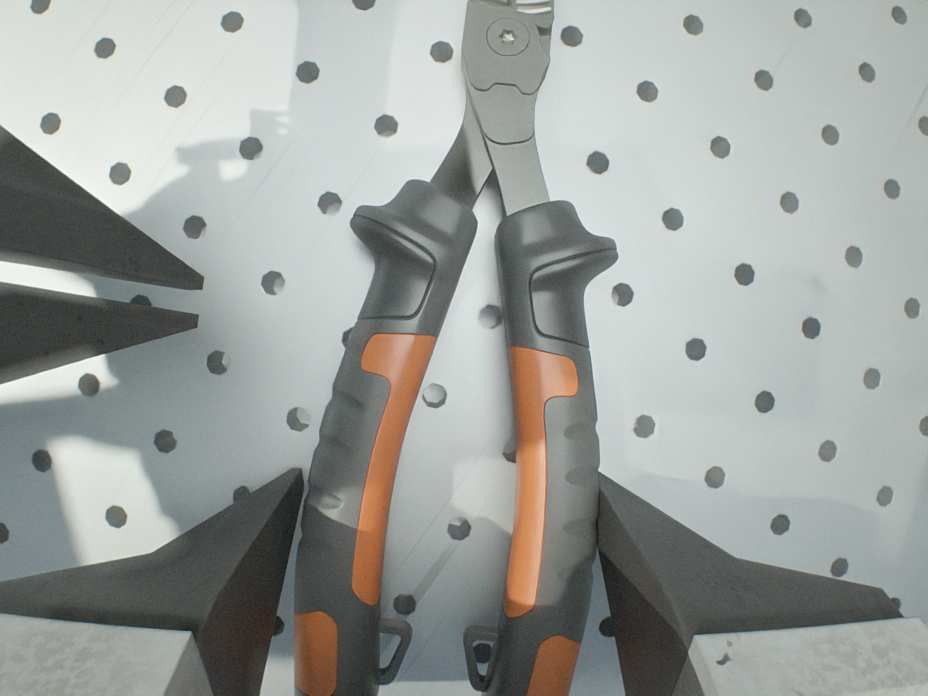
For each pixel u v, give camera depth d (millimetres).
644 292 148
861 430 152
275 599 113
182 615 80
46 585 83
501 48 134
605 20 147
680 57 148
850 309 151
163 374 142
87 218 78
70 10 139
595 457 125
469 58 134
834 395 151
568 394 123
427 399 157
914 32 152
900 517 153
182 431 142
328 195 147
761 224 149
